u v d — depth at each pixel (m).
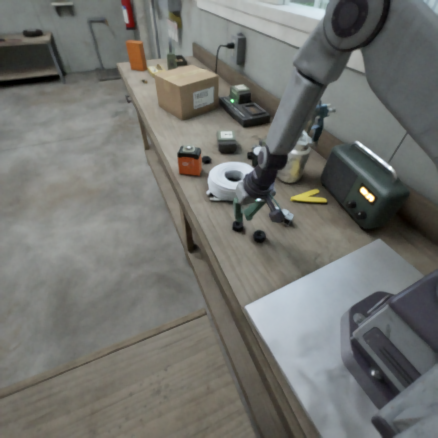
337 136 0.941
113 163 2.481
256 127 1.182
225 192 0.787
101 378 0.475
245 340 0.550
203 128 1.170
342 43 0.285
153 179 2.310
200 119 1.235
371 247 0.674
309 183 0.892
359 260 0.644
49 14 3.759
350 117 0.867
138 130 2.955
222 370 0.486
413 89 0.263
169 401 0.451
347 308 0.556
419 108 0.267
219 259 0.664
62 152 2.610
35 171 2.377
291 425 0.431
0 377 1.218
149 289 1.547
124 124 3.057
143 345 0.516
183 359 0.499
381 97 0.288
